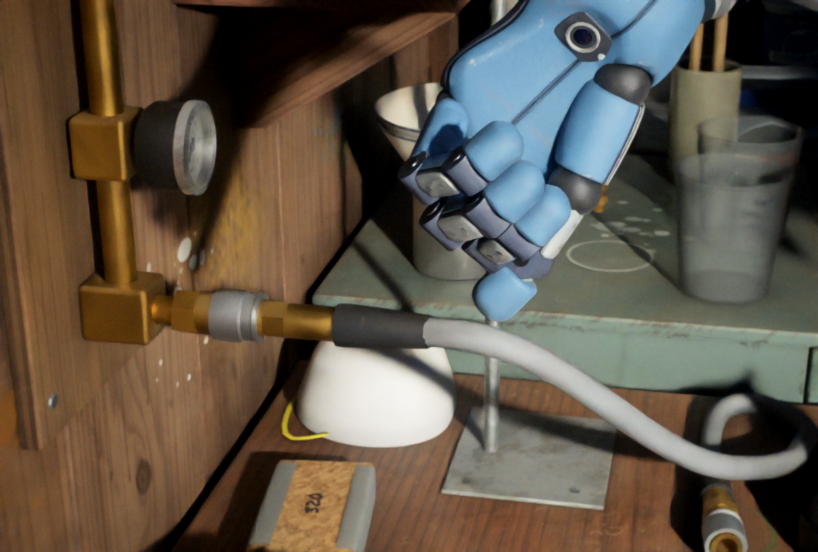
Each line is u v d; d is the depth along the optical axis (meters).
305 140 1.094
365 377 0.944
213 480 0.936
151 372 0.811
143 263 0.787
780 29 1.727
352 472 0.863
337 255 1.220
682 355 1.057
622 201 1.315
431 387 0.958
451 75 0.460
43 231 0.637
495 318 0.475
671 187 1.355
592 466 0.916
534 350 0.649
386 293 1.101
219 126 0.895
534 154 0.469
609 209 1.293
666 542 0.836
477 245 0.450
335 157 1.189
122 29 0.735
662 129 1.549
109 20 0.632
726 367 1.054
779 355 1.041
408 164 0.444
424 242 1.127
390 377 0.944
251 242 0.978
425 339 0.653
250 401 1.003
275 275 1.041
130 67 0.749
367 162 1.306
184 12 0.821
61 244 0.656
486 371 0.914
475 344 0.643
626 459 0.931
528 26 0.451
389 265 1.159
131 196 0.734
